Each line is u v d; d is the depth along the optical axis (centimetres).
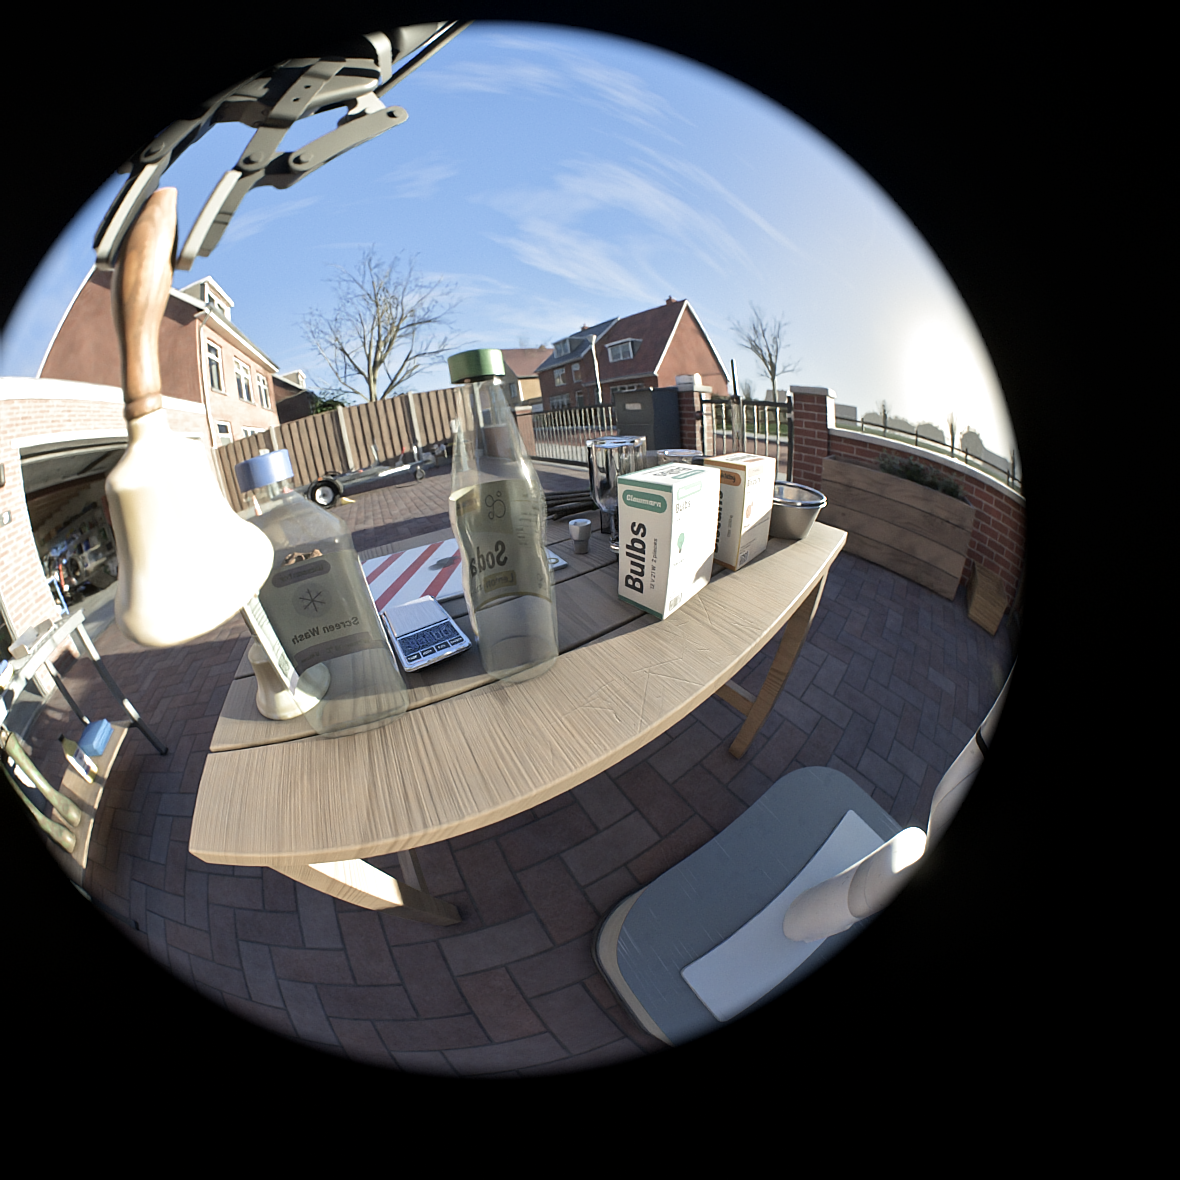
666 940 13.7
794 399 152.7
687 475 25.4
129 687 99.3
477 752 18.7
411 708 23.4
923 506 61.2
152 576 6.9
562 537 51.1
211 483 9.0
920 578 67.2
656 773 62.4
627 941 15.5
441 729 20.8
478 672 26.1
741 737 56.0
